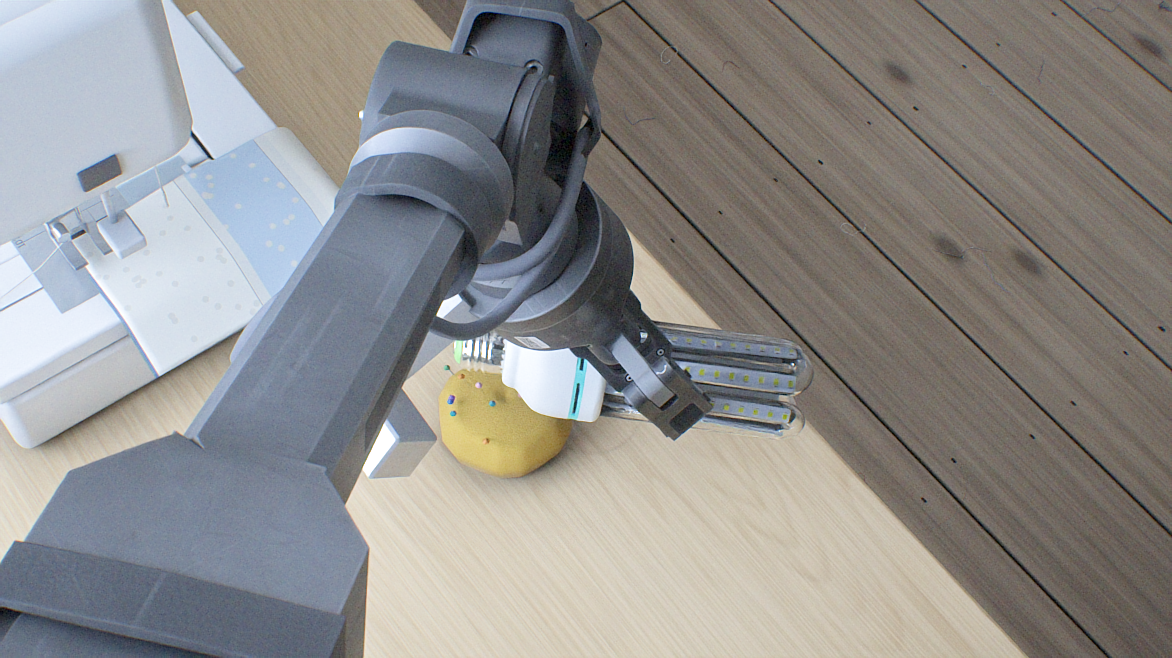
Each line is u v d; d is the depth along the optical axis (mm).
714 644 866
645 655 863
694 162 1967
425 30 1091
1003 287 1879
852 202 1939
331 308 495
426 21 1095
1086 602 1676
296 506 427
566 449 926
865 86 2035
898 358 1826
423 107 581
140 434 927
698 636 869
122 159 798
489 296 714
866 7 2104
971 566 1695
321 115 1051
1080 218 1932
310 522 424
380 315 495
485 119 579
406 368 508
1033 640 1653
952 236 1915
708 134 1990
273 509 426
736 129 1995
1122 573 1693
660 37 2075
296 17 1095
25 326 873
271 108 1054
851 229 1919
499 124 578
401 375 503
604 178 1953
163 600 399
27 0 710
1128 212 1938
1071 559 1701
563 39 666
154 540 415
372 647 863
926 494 1738
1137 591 1683
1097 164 1975
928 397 1801
